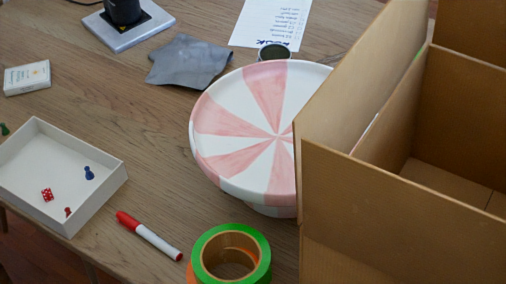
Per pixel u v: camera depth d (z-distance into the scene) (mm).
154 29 1296
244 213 977
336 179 560
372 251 606
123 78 1215
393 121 838
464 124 917
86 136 1112
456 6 805
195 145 904
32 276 1792
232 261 915
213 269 911
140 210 992
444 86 893
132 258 931
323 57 1223
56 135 1090
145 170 1049
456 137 942
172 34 1302
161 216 982
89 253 940
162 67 1211
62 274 1793
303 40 1262
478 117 893
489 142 910
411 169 1007
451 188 975
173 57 1215
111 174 995
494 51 813
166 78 1196
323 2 1350
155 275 908
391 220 555
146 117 1136
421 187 505
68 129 1127
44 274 1795
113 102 1169
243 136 941
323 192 585
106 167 1056
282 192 864
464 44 833
